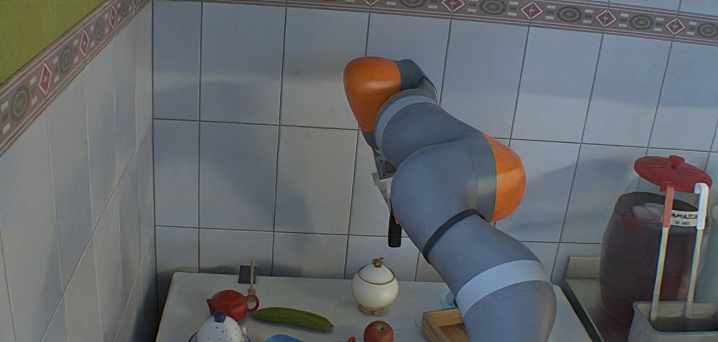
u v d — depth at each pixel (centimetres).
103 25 124.2
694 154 197.0
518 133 190.2
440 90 184.0
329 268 201.2
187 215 191.7
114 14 131.9
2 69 79.3
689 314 169.6
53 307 102.2
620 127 191.9
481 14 177.2
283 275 201.0
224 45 175.1
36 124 91.8
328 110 183.6
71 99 107.5
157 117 180.7
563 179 196.5
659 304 168.7
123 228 151.4
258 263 198.9
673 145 195.3
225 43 175.0
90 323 124.9
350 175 191.0
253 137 184.8
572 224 202.2
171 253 195.6
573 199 199.1
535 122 189.4
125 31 142.5
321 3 173.2
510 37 180.0
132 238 161.9
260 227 194.7
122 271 151.9
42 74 92.8
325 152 187.9
